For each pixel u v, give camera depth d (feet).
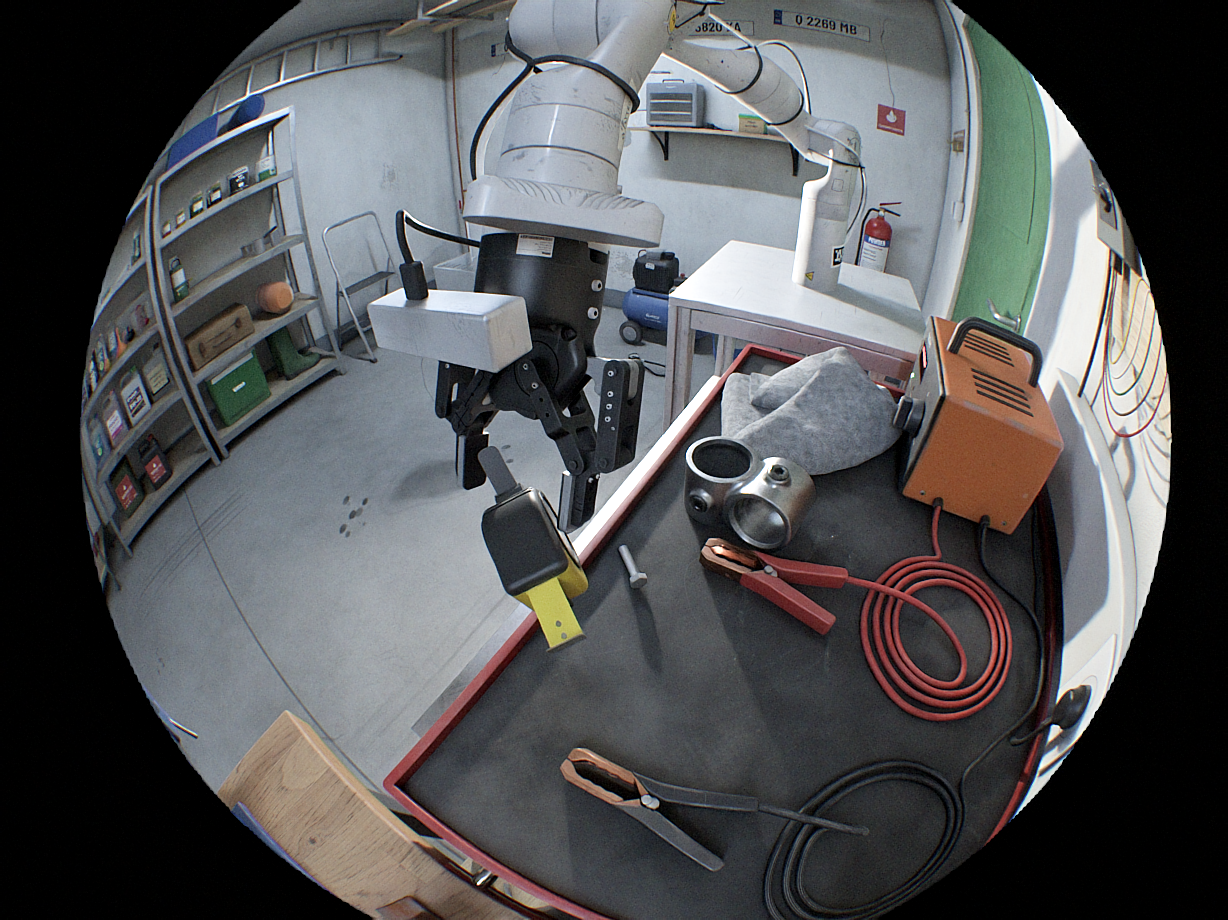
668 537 1.290
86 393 2.402
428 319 0.593
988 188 2.998
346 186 7.917
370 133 7.730
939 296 5.250
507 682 0.942
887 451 1.567
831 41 4.777
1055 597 1.005
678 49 1.365
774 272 2.830
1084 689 0.407
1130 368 0.717
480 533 5.257
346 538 5.091
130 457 4.703
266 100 4.790
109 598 2.784
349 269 8.958
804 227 2.438
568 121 0.646
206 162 4.306
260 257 5.764
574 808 0.710
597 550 1.245
